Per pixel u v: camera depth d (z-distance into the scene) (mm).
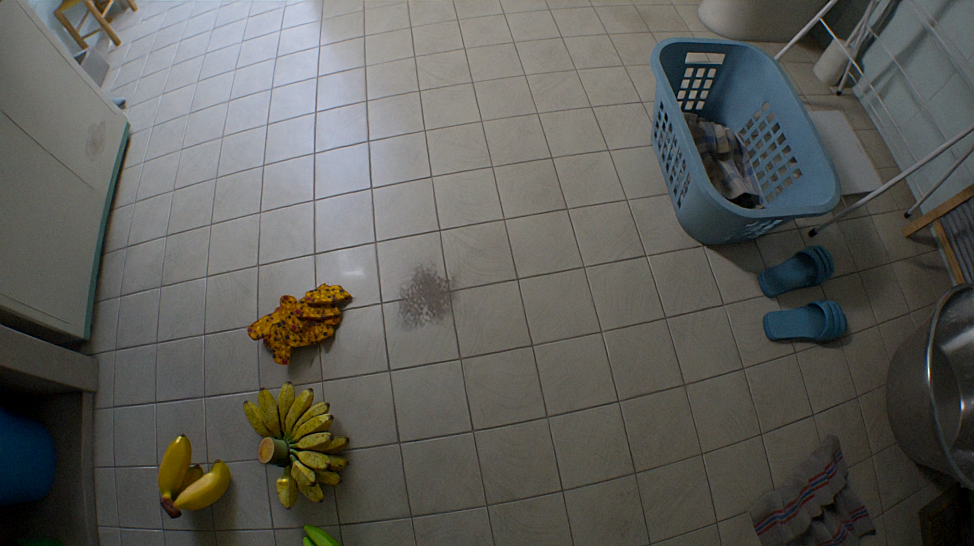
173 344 948
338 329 956
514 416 884
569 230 1029
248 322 965
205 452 857
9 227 681
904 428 758
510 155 1108
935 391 843
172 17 1444
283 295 923
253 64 1282
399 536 801
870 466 799
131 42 1414
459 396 901
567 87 1191
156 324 967
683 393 889
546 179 1080
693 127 1042
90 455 831
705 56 1246
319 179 1099
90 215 979
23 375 681
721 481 818
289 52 1289
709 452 843
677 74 1010
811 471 781
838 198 770
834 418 848
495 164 1099
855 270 977
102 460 839
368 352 937
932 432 647
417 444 868
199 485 766
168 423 879
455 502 825
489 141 1125
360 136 1144
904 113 1022
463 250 1017
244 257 1025
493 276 993
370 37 1294
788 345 915
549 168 1091
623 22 1300
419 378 916
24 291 716
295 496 783
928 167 980
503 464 850
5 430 650
